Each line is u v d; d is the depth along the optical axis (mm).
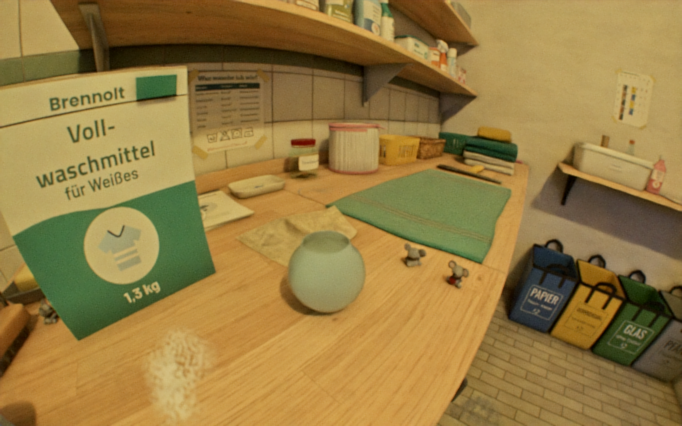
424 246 338
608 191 873
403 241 351
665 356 493
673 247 605
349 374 159
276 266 287
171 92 165
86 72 254
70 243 121
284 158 707
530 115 1105
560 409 622
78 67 237
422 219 415
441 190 579
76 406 79
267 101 617
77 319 128
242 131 593
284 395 138
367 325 207
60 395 79
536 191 1217
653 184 597
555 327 1002
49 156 95
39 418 57
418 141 893
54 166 100
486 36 1094
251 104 584
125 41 271
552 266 964
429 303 231
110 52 275
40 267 99
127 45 291
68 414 71
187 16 265
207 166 550
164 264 207
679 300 559
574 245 1095
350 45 560
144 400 107
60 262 114
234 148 592
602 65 691
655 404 417
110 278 157
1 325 77
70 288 123
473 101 1330
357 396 141
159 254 200
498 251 321
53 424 59
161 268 204
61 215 112
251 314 211
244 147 615
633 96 624
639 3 408
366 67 846
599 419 502
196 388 129
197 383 133
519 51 999
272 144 680
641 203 731
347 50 614
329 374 158
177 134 188
